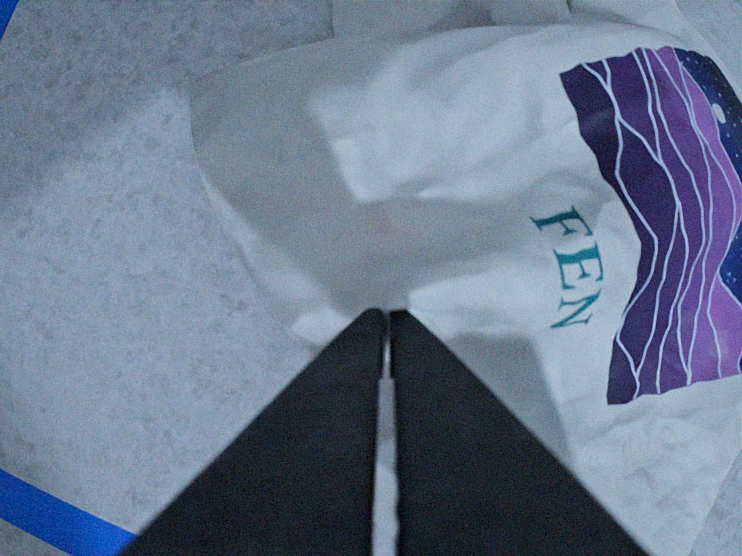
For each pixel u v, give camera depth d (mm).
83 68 229
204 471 64
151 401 217
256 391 215
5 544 217
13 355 222
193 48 226
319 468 65
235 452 68
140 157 224
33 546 216
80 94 228
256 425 76
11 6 234
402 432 76
